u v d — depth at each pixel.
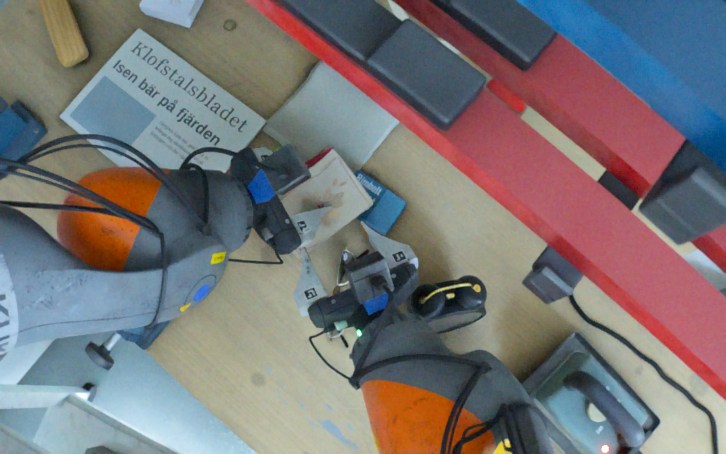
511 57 0.393
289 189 0.775
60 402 1.559
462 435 0.638
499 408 0.662
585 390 0.821
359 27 0.392
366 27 0.392
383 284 0.727
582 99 0.396
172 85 1.034
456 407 0.648
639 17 0.209
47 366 1.812
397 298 0.824
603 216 0.383
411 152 1.022
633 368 0.955
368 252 0.988
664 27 0.209
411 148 1.023
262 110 1.035
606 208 0.384
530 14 0.388
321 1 0.395
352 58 0.395
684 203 0.214
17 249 0.536
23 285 0.535
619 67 0.221
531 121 0.805
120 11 1.072
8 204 0.593
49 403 1.498
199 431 1.780
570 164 0.388
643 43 0.208
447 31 0.415
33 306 0.547
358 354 0.756
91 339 1.830
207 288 0.678
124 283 0.596
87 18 1.070
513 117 0.393
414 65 0.380
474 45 0.407
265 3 0.412
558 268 0.397
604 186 0.408
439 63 0.380
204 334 0.963
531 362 0.957
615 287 0.380
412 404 0.676
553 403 0.876
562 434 0.911
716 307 0.375
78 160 1.017
